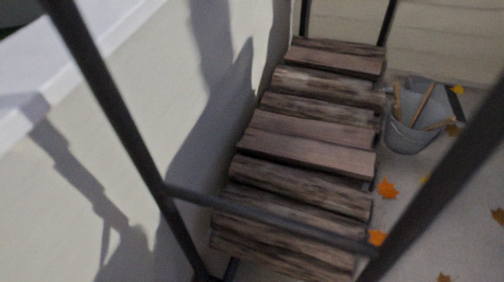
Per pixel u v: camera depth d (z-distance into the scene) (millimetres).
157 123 600
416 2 1295
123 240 582
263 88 1302
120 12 442
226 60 847
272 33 1256
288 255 804
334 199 827
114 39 425
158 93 573
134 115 523
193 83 701
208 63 752
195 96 720
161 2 505
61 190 414
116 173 507
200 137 798
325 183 846
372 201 1078
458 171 245
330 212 857
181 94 662
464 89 1427
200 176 859
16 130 324
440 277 913
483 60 1377
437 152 1205
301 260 796
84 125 420
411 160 1184
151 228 663
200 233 972
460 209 1052
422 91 1422
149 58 521
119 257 580
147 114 554
